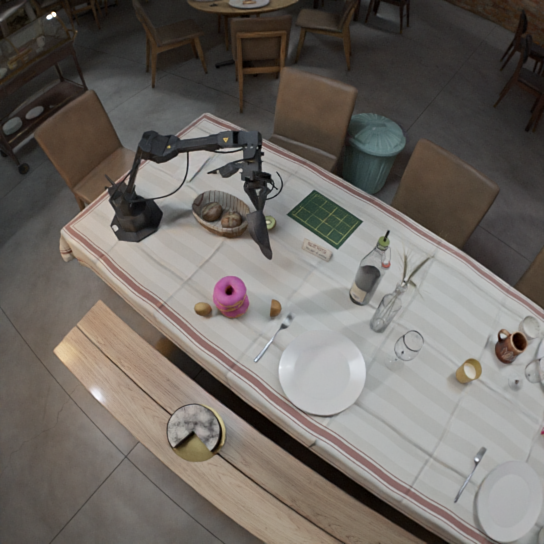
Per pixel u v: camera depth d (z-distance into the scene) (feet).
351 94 5.657
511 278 7.041
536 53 9.880
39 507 5.086
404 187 5.581
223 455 4.283
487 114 9.846
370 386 3.669
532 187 8.359
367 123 6.833
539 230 7.667
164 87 10.303
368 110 9.592
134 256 4.437
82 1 12.005
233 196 4.546
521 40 10.319
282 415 3.549
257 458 4.263
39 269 7.307
